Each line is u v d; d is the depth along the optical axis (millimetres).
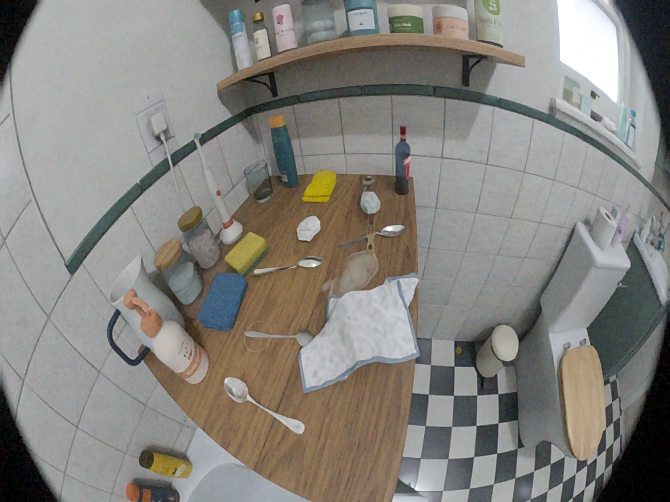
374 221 433
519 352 731
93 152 187
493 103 363
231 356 285
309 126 600
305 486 150
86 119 154
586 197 294
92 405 135
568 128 253
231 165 577
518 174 426
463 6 263
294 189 636
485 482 385
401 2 322
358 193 556
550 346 433
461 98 399
